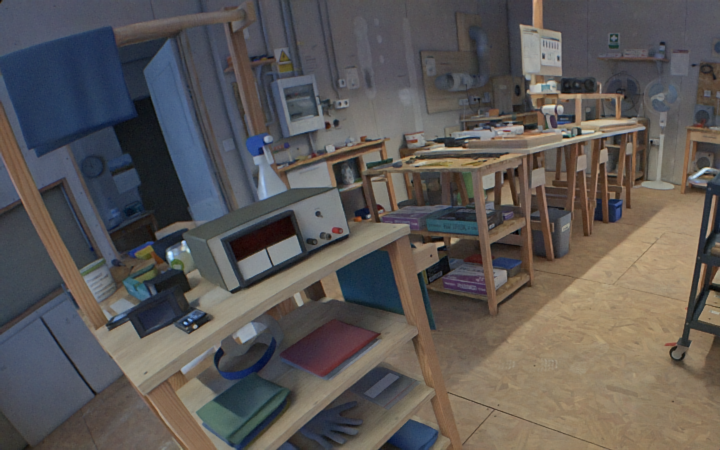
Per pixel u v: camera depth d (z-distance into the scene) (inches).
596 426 60.01
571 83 97.08
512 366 70.98
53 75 9.92
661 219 135.75
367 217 124.95
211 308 20.10
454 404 63.91
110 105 14.04
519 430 59.57
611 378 68.22
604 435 58.67
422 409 63.15
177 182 160.22
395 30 111.25
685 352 73.82
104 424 61.55
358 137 121.61
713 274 92.74
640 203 152.13
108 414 64.01
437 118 149.57
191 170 90.27
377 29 105.16
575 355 73.15
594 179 112.07
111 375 72.60
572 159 97.43
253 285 22.00
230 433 22.45
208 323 18.59
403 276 30.19
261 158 25.75
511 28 157.67
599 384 67.08
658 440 57.83
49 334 56.47
